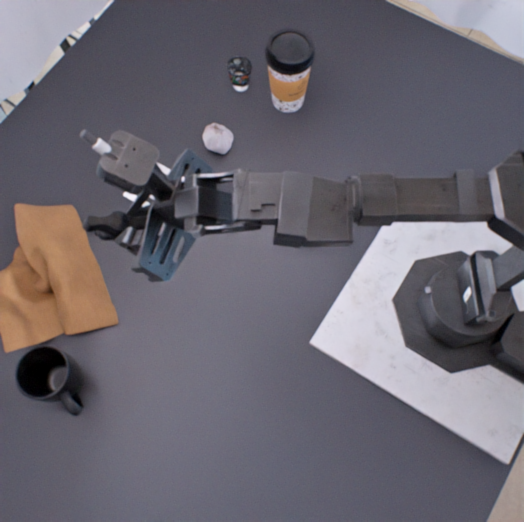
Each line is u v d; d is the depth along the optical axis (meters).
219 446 0.911
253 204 0.521
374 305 0.972
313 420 0.923
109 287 1.004
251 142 1.099
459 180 0.547
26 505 0.885
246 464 0.902
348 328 0.959
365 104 1.125
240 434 0.917
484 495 0.882
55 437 0.919
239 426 0.921
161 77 1.153
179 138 1.104
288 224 0.521
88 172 1.081
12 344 0.968
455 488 0.886
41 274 0.955
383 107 1.122
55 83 1.151
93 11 1.197
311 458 0.904
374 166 1.078
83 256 0.999
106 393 0.942
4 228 1.044
